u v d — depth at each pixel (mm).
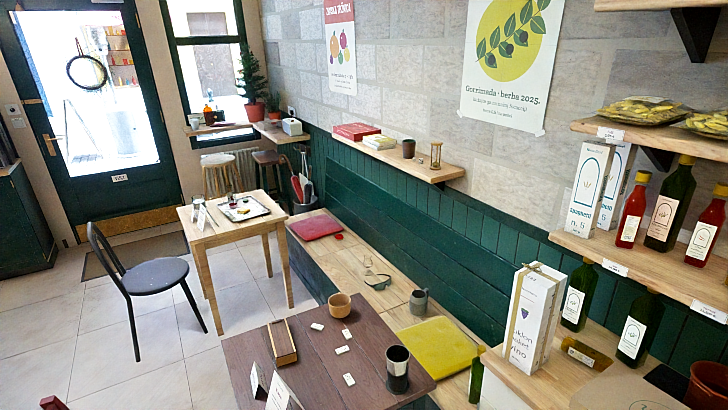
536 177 1428
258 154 3846
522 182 1487
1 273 3192
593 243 1068
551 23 1235
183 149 3897
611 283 1266
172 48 3546
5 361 2395
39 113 3241
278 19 3372
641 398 945
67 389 2187
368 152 2087
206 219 2436
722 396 903
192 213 2423
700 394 948
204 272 2321
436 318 1924
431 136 1906
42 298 2970
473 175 1712
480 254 1760
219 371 2272
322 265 2458
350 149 2728
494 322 1735
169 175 3919
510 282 1629
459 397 1549
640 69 1052
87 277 3204
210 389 2158
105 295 2983
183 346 2465
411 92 1967
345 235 2811
